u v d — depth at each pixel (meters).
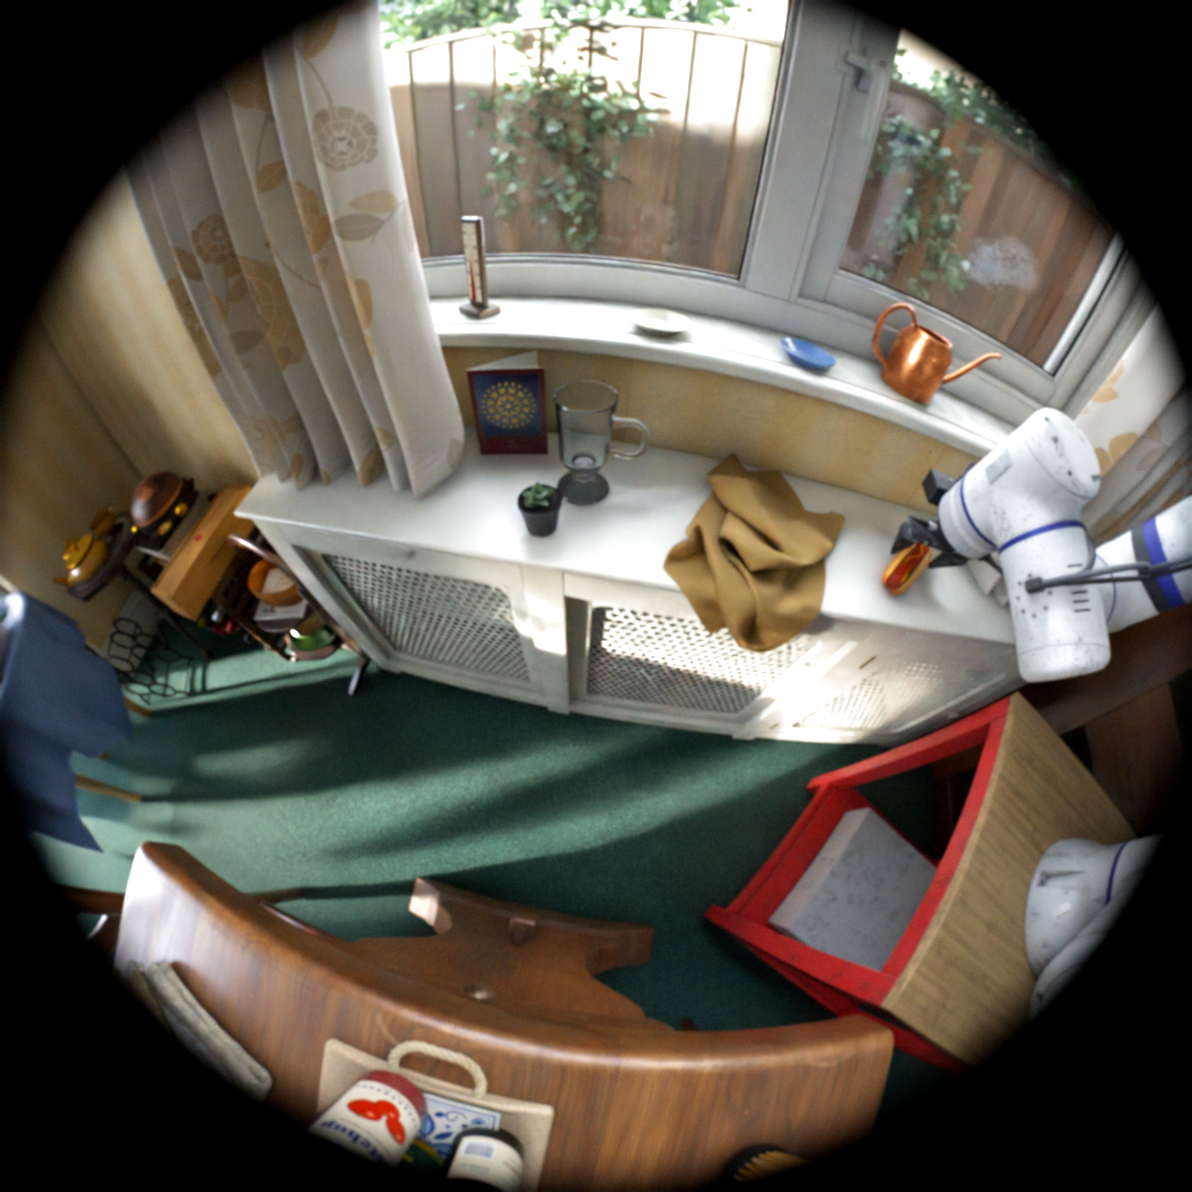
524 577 0.550
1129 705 0.338
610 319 0.511
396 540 0.505
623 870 0.837
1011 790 0.308
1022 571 0.252
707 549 0.480
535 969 0.417
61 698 0.455
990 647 0.488
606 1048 0.181
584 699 0.994
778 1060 0.158
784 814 0.912
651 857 0.857
